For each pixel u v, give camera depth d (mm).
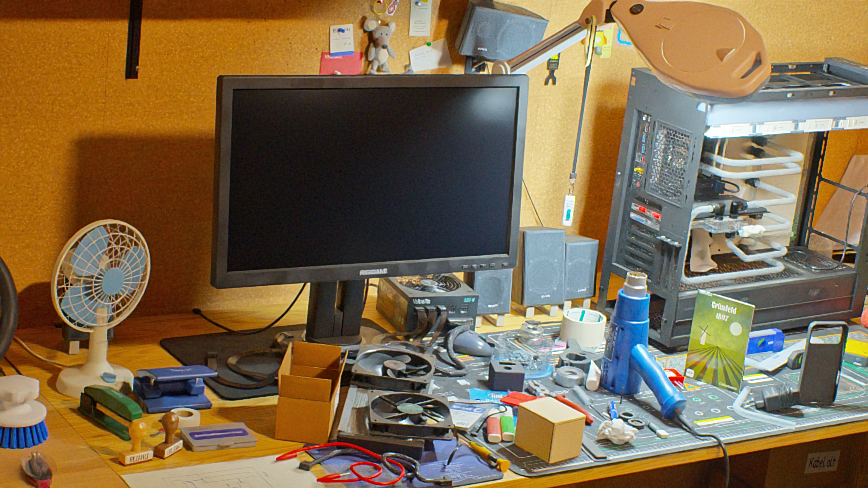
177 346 3300
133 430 2790
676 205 3498
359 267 3204
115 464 2802
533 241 3653
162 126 3357
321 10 3464
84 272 2965
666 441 3134
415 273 3266
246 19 3382
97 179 3319
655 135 3534
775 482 4269
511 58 3622
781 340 3648
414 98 3196
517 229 3358
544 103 3833
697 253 3723
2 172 3213
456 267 3308
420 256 3270
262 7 3393
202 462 2844
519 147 3323
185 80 3353
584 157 3941
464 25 3570
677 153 3639
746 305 3353
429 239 3272
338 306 3375
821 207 4403
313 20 3461
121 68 3275
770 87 3653
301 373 3092
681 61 3146
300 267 3149
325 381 2919
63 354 3216
